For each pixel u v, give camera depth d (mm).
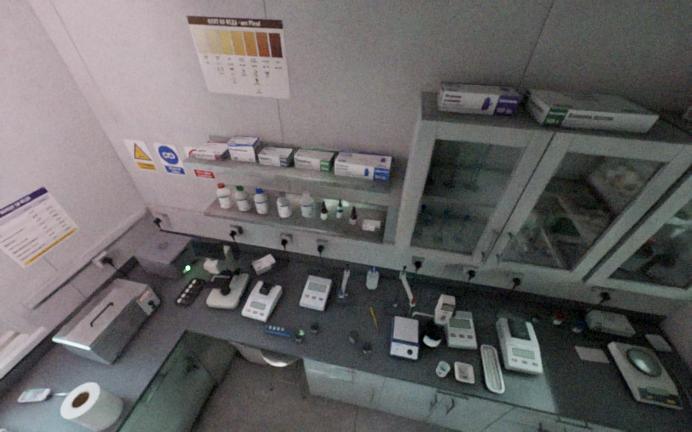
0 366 1281
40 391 1310
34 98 1272
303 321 1630
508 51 975
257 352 2062
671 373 1448
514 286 1614
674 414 1307
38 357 1427
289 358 1755
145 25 1171
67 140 1424
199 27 1129
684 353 1525
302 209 1454
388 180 1206
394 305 1689
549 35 925
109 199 1684
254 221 1459
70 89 1404
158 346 1502
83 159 1510
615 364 1477
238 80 1237
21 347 1348
